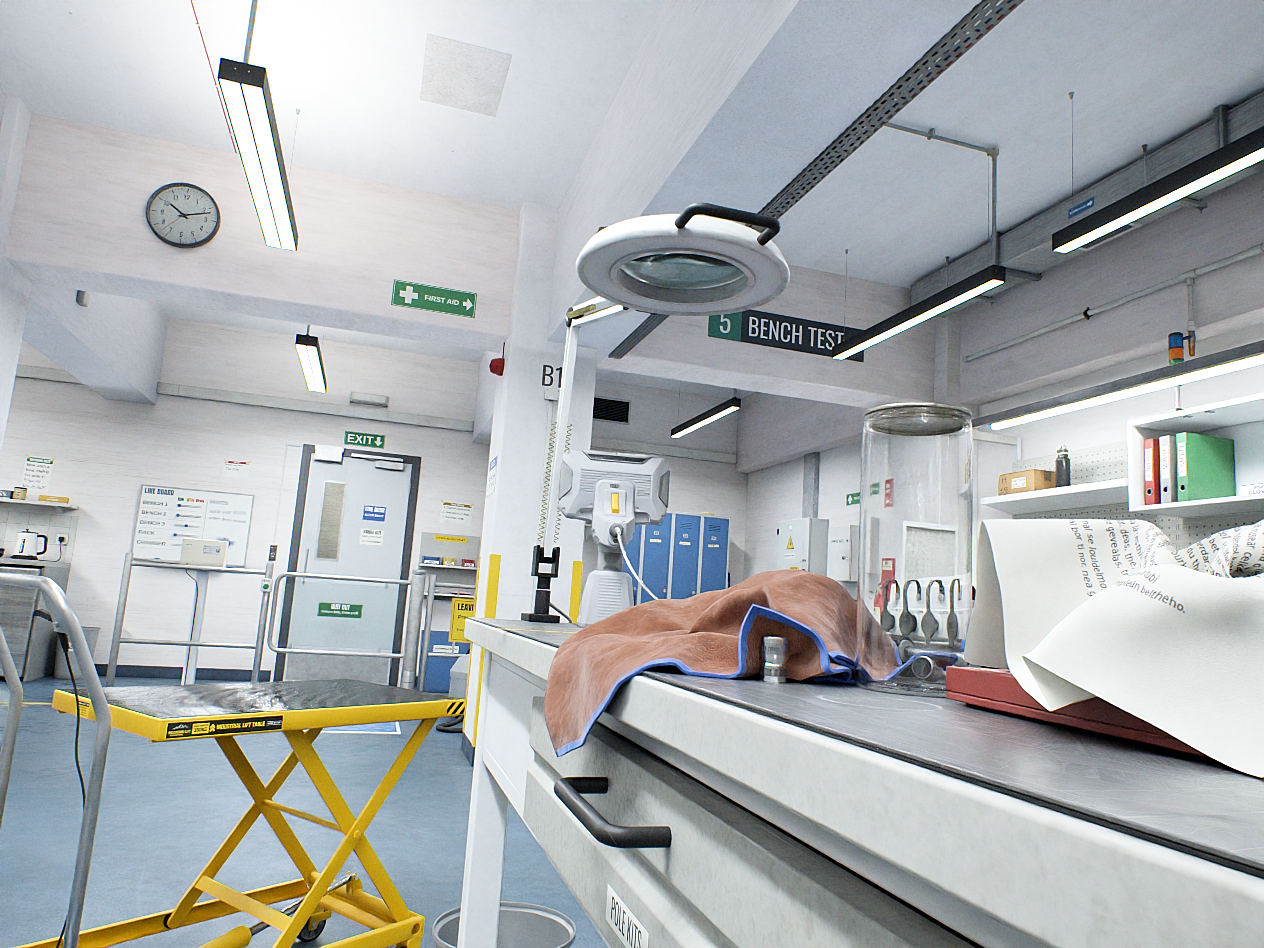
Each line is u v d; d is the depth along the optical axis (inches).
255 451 299.90
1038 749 10.96
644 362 204.99
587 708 21.57
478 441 320.23
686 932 17.28
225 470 296.20
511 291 193.48
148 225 172.21
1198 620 10.70
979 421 187.61
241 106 112.44
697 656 19.74
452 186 186.99
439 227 190.26
